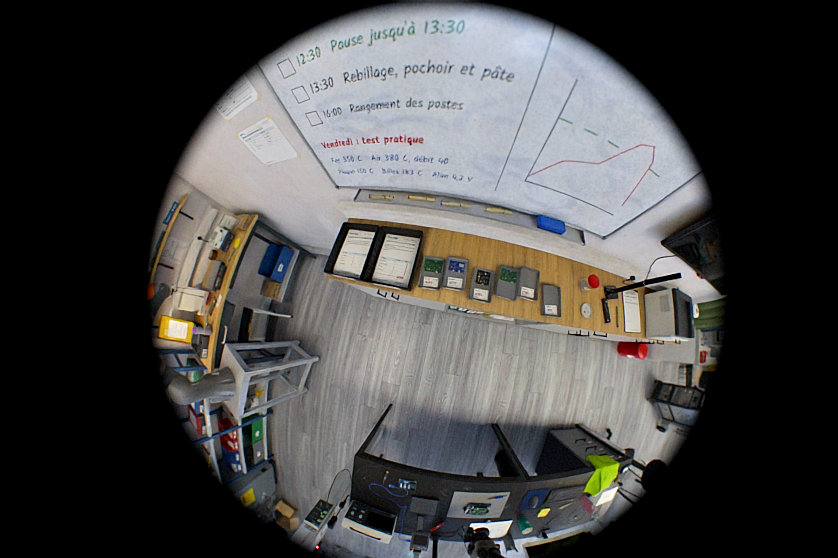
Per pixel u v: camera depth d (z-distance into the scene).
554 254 0.842
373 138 0.410
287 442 1.221
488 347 1.489
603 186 0.362
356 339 1.527
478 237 0.871
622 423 1.165
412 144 0.425
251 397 1.151
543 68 0.154
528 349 1.470
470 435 1.290
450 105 0.293
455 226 0.781
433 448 1.264
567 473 0.602
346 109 0.308
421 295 0.803
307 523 0.265
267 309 1.592
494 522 0.513
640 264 0.628
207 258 0.805
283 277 1.483
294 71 0.163
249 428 1.081
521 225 0.596
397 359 1.480
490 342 1.499
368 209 0.765
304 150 0.452
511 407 1.343
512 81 0.204
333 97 0.266
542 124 0.278
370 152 0.466
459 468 1.200
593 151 0.281
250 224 0.859
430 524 0.526
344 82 0.230
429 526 0.520
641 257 0.576
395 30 0.122
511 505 0.548
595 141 0.254
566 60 0.119
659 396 1.035
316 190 0.702
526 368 1.428
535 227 0.599
